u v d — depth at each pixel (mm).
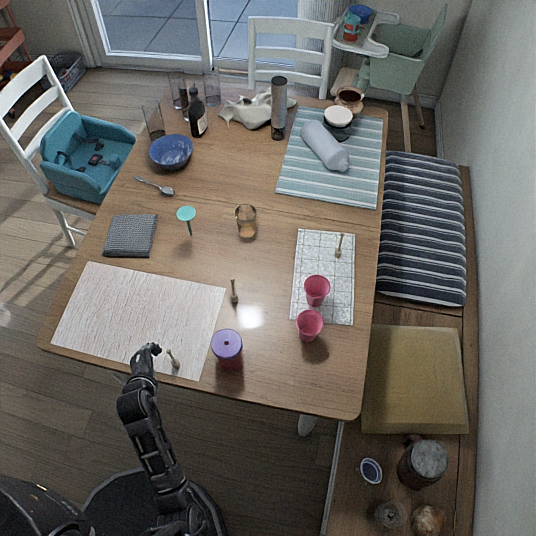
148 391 865
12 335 1956
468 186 1877
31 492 583
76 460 1662
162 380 1100
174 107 1676
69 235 2144
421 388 1281
